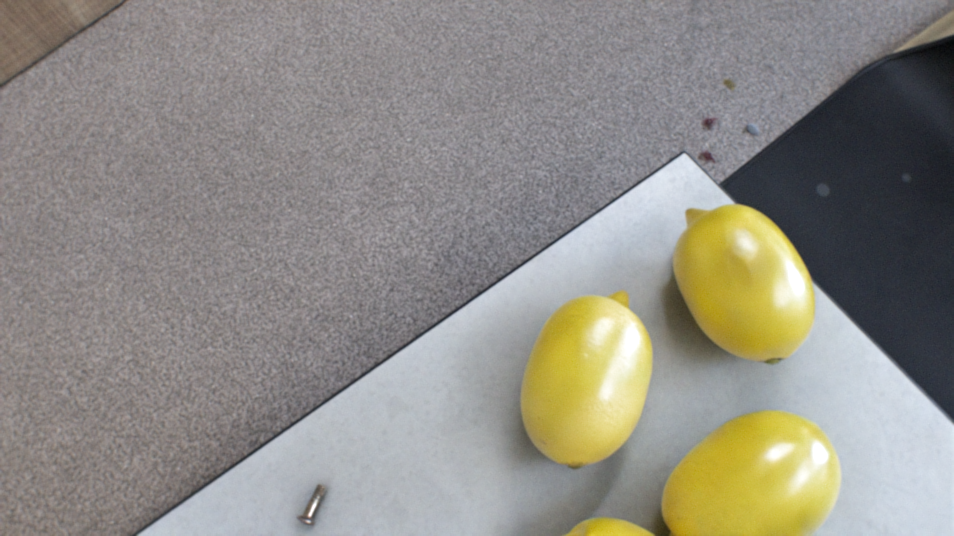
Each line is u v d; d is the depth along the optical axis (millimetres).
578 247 423
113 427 1148
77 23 1428
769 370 391
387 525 371
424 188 1281
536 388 343
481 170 1289
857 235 723
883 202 736
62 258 1264
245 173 1311
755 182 729
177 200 1297
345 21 1430
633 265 417
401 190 1282
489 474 378
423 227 1253
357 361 1169
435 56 1388
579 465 343
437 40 1402
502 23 1410
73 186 1318
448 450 383
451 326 409
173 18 1454
